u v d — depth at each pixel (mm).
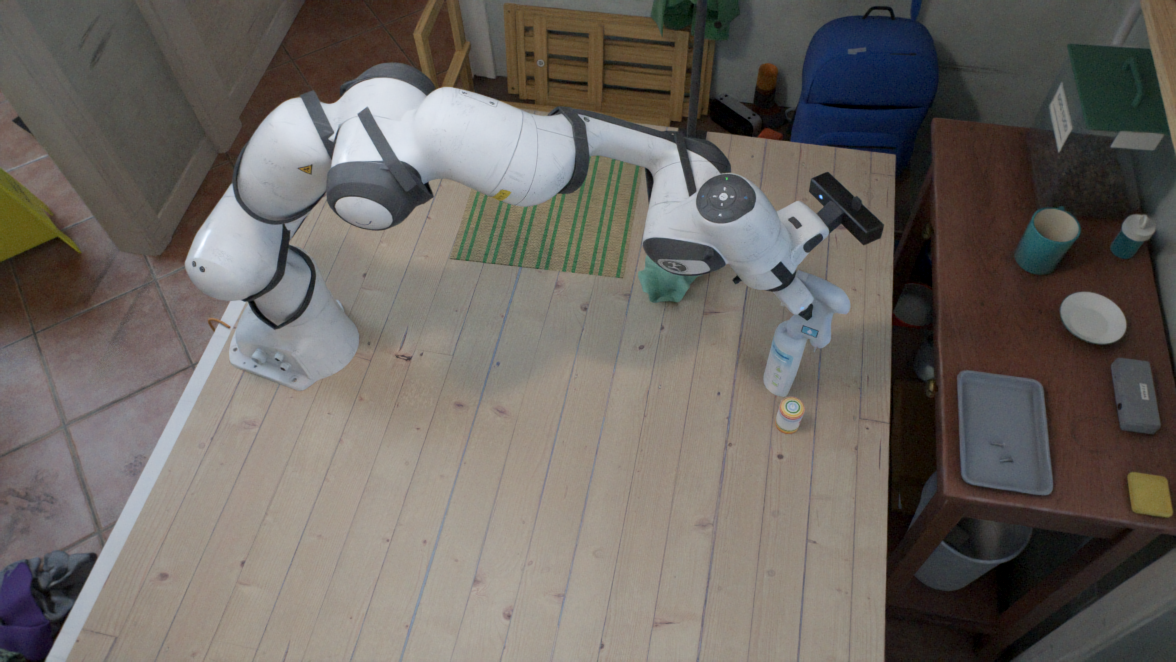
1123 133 1506
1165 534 1502
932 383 1578
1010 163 1776
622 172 1808
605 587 1350
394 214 1062
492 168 1045
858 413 1502
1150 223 1593
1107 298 1564
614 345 1586
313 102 1087
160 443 1501
